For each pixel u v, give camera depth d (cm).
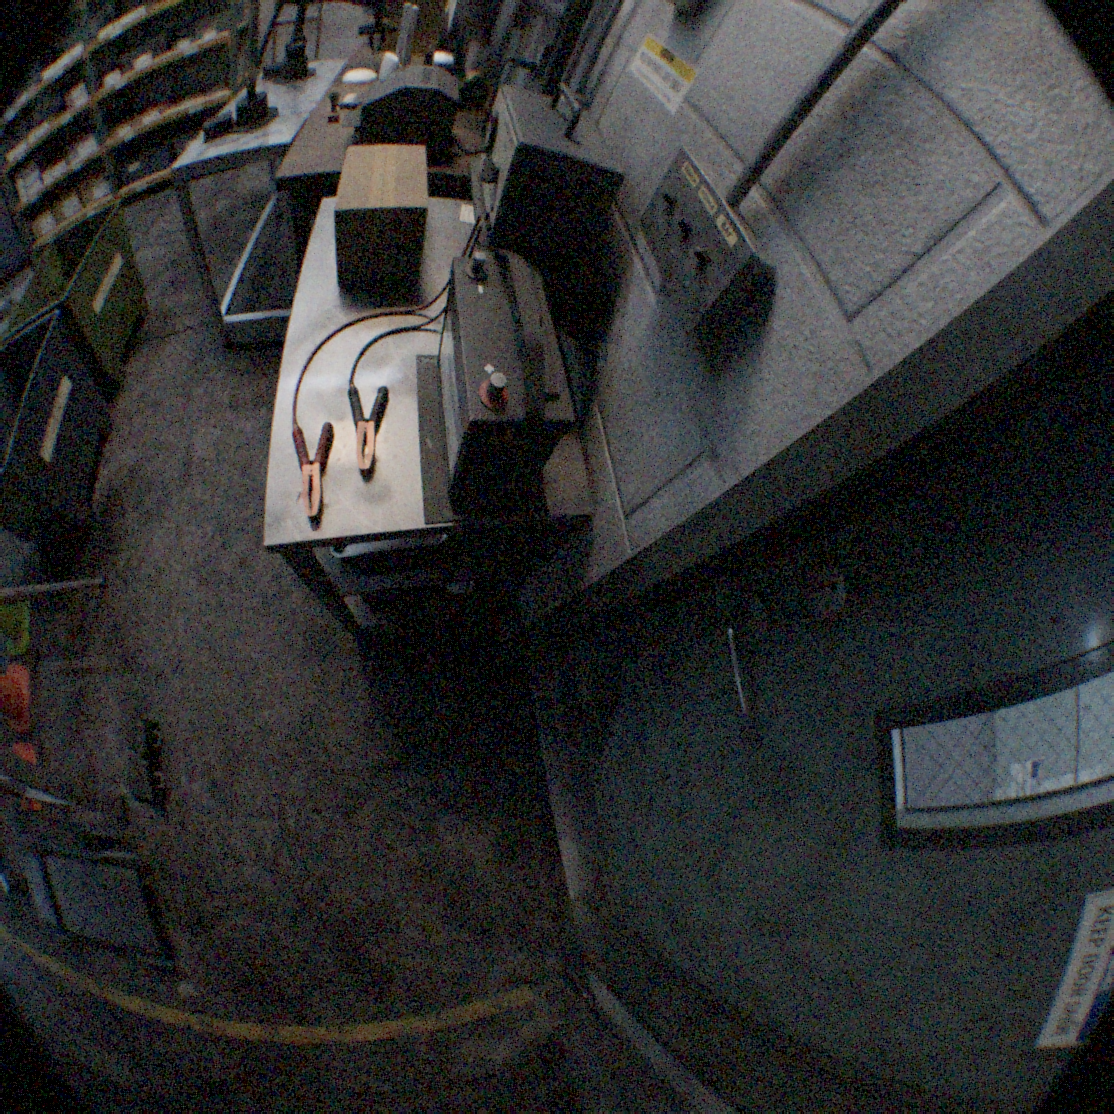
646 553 54.4
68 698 57.1
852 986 29.3
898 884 28.0
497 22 105.9
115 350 80.9
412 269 62.4
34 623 50.6
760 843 52.2
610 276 56.4
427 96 57.1
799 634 47.2
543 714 138.3
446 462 55.8
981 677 22.6
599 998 82.3
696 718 68.3
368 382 56.0
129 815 62.2
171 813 72.9
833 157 20.1
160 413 101.8
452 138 71.5
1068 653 12.4
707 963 61.5
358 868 98.9
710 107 30.5
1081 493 11.0
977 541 23.5
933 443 22.6
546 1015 102.4
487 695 133.1
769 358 32.8
